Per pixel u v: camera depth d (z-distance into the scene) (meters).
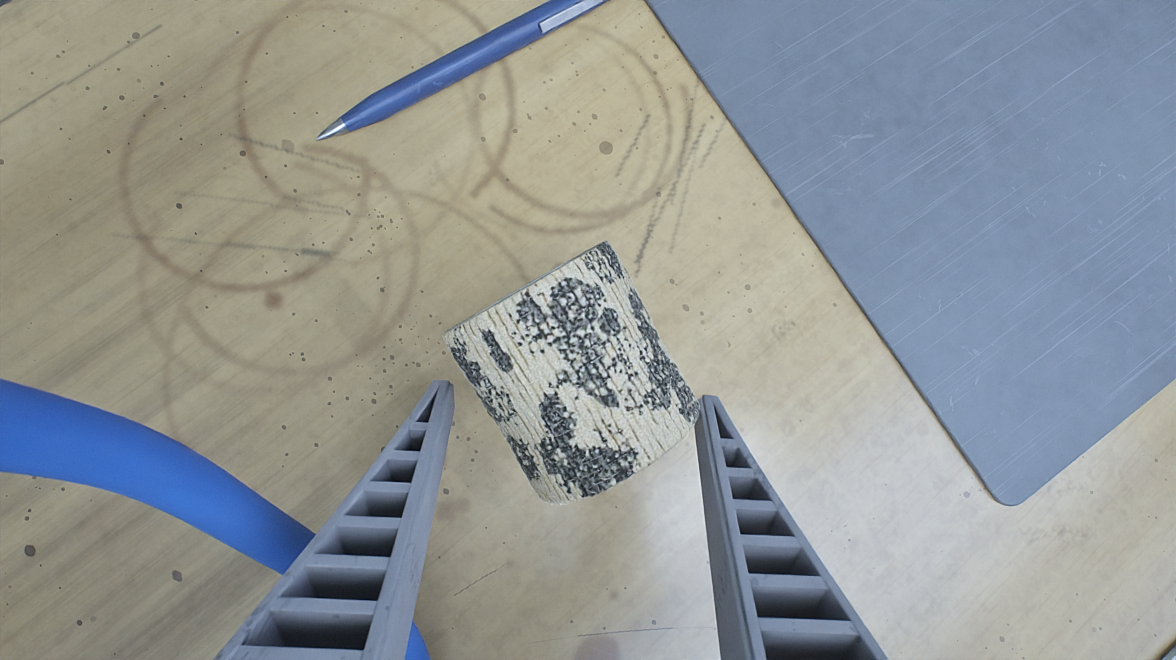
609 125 0.266
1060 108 0.286
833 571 0.251
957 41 0.285
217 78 0.252
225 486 0.140
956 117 0.280
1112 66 0.292
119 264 0.239
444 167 0.257
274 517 0.159
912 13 0.285
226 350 0.238
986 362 0.266
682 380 0.176
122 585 0.224
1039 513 0.263
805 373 0.260
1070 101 0.287
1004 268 0.273
